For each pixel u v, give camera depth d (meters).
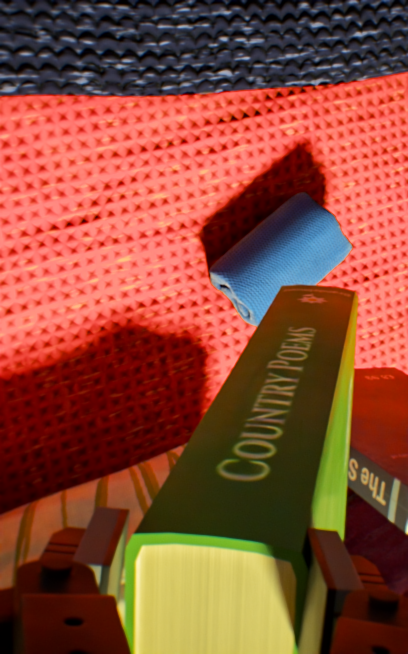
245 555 0.176
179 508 0.184
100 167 0.571
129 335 0.606
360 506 0.675
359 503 0.679
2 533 0.511
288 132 0.630
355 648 0.112
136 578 0.177
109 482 0.541
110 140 0.570
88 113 0.560
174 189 0.598
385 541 0.645
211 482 0.197
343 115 0.650
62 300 0.579
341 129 0.652
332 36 0.615
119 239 0.588
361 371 0.694
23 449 0.589
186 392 0.636
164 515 0.182
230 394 0.255
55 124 0.552
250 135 0.616
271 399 0.250
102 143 0.568
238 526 0.177
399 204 0.691
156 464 0.549
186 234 0.609
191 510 0.183
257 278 0.582
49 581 0.135
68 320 0.584
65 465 0.605
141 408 0.622
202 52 0.574
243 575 0.177
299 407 0.246
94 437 0.610
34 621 0.109
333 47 0.617
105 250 0.585
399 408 0.618
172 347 0.623
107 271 0.589
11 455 0.586
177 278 0.613
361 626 0.119
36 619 0.109
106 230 0.582
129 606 0.178
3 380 0.572
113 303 0.595
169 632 0.181
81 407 0.601
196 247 0.615
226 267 0.589
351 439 0.550
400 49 0.643
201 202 0.609
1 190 0.546
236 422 0.233
